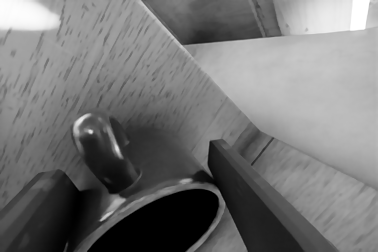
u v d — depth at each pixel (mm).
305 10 248
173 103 119
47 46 71
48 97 80
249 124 187
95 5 72
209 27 466
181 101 122
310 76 201
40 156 91
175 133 135
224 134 172
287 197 161
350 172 143
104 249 85
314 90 191
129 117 107
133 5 79
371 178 132
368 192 124
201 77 120
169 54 100
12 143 82
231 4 335
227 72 328
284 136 196
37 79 74
